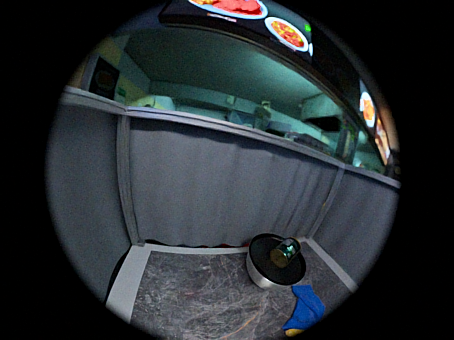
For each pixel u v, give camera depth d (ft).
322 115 4.231
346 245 1.294
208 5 1.135
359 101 2.607
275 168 1.510
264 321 0.639
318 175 1.683
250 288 1.071
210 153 1.254
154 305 0.655
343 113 3.176
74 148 0.459
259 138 1.162
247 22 1.439
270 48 1.902
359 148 8.771
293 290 0.978
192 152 1.232
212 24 1.451
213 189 1.412
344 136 3.519
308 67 2.048
